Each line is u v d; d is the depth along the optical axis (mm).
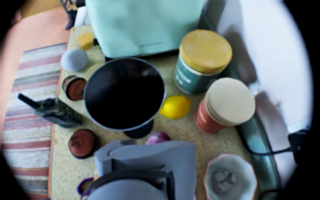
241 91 248
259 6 238
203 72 281
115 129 170
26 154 1112
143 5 272
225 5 343
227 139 325
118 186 86
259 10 241
